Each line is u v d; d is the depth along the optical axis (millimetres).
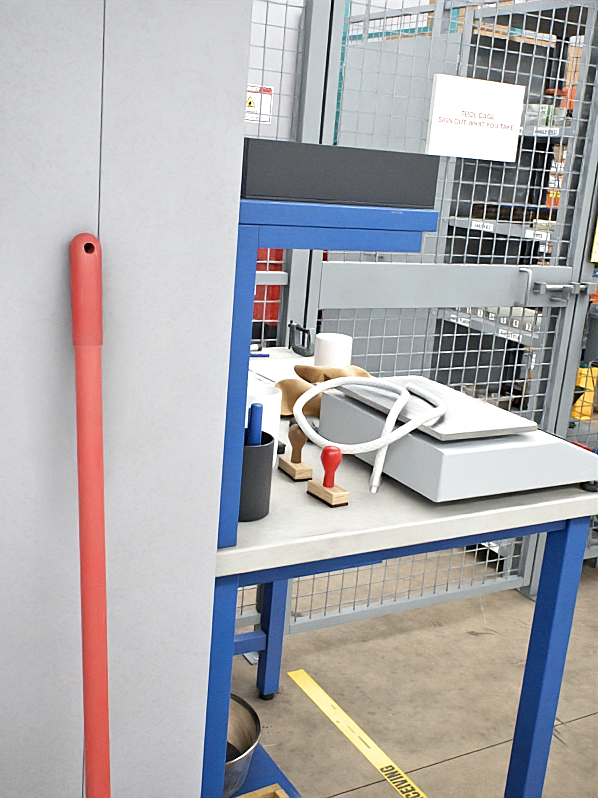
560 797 2118
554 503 1331
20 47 762
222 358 930
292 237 1020
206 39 836
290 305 2344
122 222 843
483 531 1273
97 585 848
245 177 1008
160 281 876
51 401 854
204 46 837
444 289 2574
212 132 862
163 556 957
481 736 2320
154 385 901
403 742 2269
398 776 2141
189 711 1026
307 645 2679
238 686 2446
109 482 905
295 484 1310
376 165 1082
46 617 910
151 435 914
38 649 915
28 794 953
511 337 3093
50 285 826
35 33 765
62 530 894
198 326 908
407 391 1364
